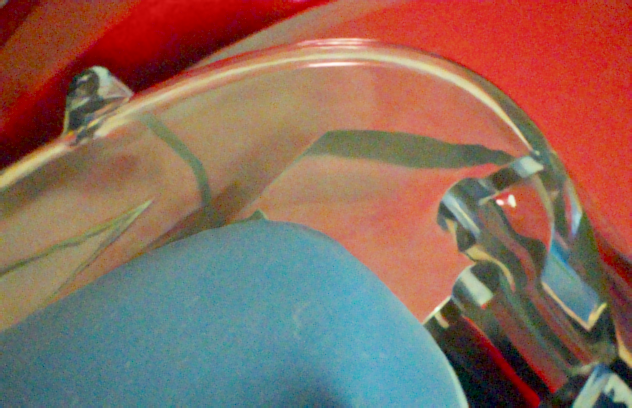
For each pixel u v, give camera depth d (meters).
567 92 0.144
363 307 0.061
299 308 0.062
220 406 0.061
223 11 0.122
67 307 0.074
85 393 0.067
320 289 0.063
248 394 0.060
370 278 0.064
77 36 0.127
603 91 0.145
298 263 0.065
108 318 0.070
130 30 0.124
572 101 0.145
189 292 0.068
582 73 0.142
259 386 0.060
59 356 0.071
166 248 0.073
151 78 0.125
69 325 0.072
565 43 0.138
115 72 0.125
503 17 0.133
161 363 0.065
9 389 0.072
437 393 0.061
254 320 0.063
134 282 0.072
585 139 0.151
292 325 0.062
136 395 0.065
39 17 0.131
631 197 0.161
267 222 0.068
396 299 0.064
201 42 0.123
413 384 0.059
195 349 0.064
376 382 0.058
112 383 0.067
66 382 0.069
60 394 0.068
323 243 0.065
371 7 0.127
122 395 0.065
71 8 0.128
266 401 0.059
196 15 0.123
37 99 0.128
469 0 0.130
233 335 0.063
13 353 0.074
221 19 0.123
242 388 0.061
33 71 0.129
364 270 0.065
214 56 0.124
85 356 0.069
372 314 0.061
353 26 0.128
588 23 0.136
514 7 0.132
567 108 0.146
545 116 0.146
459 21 0.131
